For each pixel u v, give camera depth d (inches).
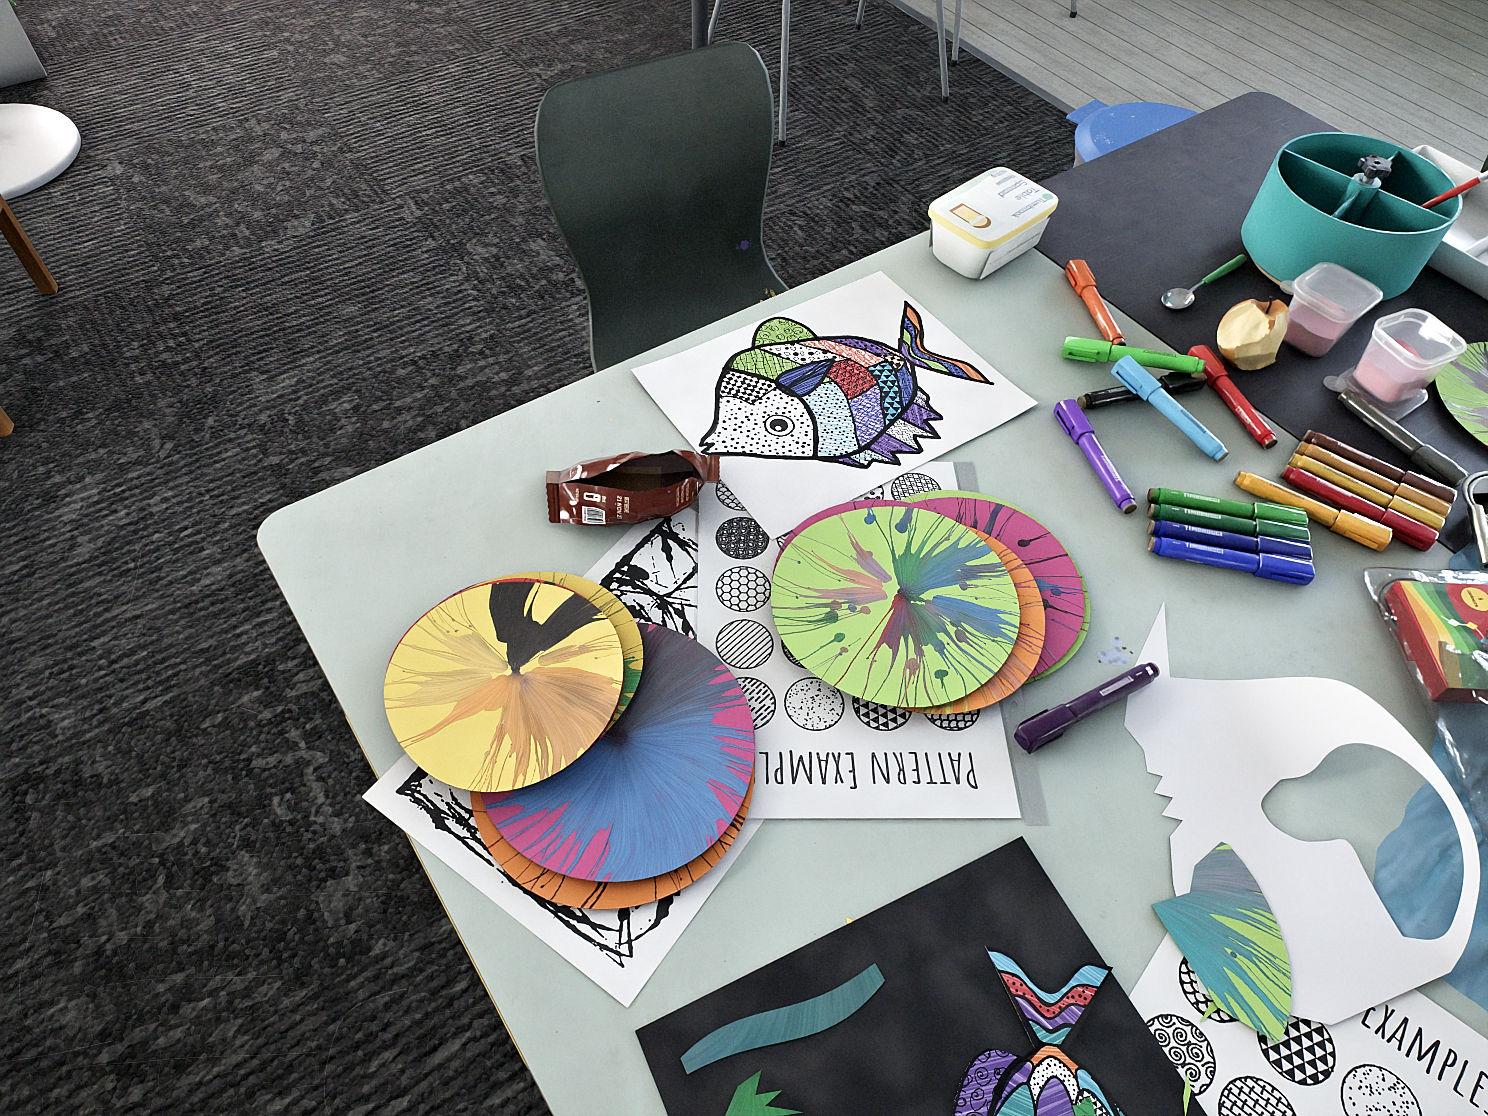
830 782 29.73
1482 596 33.46
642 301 55.84
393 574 33.84
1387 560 35.47
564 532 35.13
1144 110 72.70
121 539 65.64
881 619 32.67
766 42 107.82
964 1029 25.75
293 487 68.71
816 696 31.46
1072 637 32.77
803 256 85.73
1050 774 30.16
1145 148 51.06
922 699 30.91
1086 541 35.58
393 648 32.11
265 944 50.72
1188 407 39.82
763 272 58.12
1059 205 47.84
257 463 69.92
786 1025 25.67
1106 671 32.38
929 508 36.00
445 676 30.89
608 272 54.06
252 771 56.25
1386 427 38.74
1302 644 33.23
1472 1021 26.31
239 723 58.00
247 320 78.76
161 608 62.54
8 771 55.84
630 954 26.67
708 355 40.73
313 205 88.00
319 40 105.22
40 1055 47.43
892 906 27.57
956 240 43.09
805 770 29.94
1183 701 31.77
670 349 40.97
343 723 58.19
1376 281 42.11
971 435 38.43
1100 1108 24.70
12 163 88.47
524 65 103.42
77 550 65.01
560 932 26.96
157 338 77.22
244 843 53.79
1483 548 35.30
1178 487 37.25
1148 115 72.24
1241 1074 25.35
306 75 100.96
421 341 77.91
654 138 51.28
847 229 88.22
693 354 40.75
